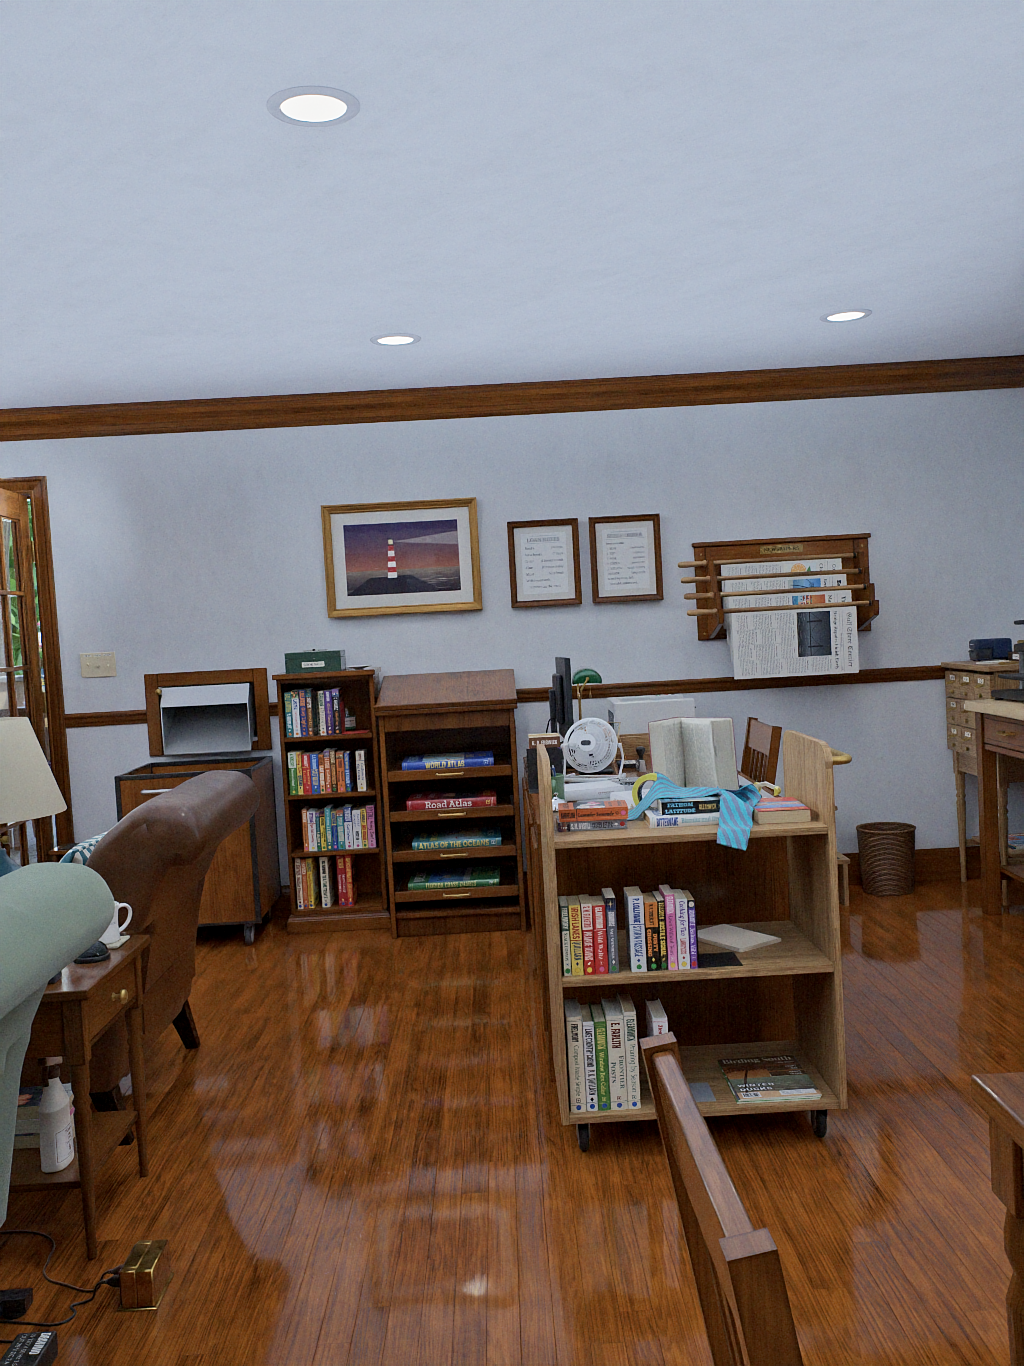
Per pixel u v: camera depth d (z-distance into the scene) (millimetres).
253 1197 2893
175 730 5717
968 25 2311
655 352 5027
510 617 5659
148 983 3375
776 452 5634
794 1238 2571
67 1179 2654
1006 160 3038
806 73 2475
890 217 3433
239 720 5754
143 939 3008
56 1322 2413
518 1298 2401
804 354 5237
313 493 5613
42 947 2060
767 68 2441
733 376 5524
